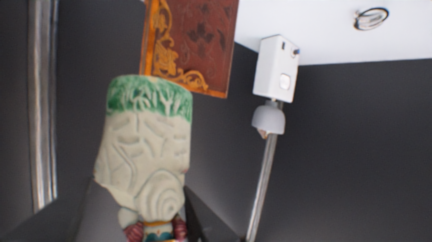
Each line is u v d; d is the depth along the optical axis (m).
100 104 0.415
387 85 0.403
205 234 0.089
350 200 0.467
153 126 0.104
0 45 0.231
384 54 0.381
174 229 0.106
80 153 0.409
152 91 0.109
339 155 0.508
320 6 0.284
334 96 0.535
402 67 0.376
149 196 0.094
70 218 0.064
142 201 0.093
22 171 0.304
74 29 0.356
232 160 0.697
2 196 0.254
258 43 0.561
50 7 0.302
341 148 0.504
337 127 0.520
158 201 0.096
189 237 0.104
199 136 0.592
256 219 0.816
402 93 0.374
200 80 0.193
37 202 0.346
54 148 0.369
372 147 0.427
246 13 0.383
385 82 0.407
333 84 0.540
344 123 0.501
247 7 0.356
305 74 0.647
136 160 0.094
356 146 0.464
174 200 0.099
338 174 0.506
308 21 0.344
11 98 0.264
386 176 0.393
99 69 0.399
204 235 0.089
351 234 0.454
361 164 0.448
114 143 0.095
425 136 0.333
